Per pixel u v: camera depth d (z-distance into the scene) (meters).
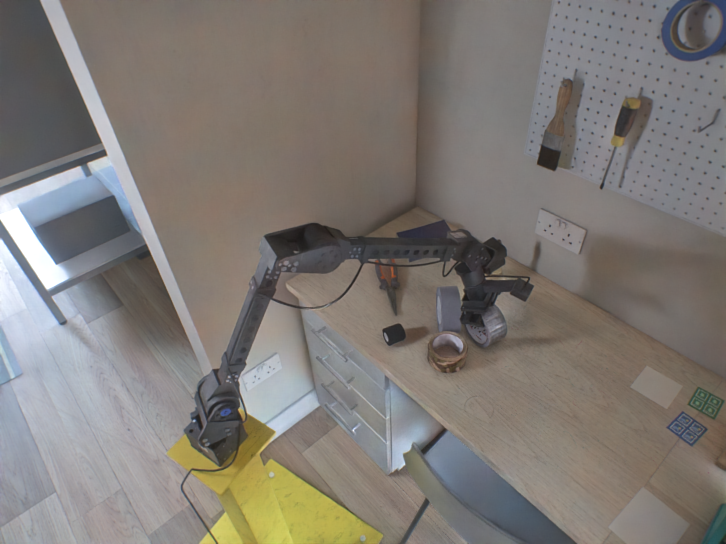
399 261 1.620
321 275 1.585
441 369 1.285
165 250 1.248
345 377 1.658
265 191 1.367
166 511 1.794
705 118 0.985
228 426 1.047
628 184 1.171
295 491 1.816
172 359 2.305
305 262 0.891
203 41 1.061
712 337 1.223
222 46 1.093
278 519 1.432
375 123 1.521
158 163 1.126
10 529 1.770
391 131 1.586
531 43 1.214
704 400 1.200
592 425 1.165
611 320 1.399
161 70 1.033
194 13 1.021
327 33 1.254
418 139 1.683
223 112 1.171
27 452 1.987
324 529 1.715
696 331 1.248
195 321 1.428
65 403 2.151
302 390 1.974
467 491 1.353
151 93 1.042
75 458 1.960
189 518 1.773
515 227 1.541
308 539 1.693
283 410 1.944
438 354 1.272
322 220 1.574
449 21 1.363
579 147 1.220
